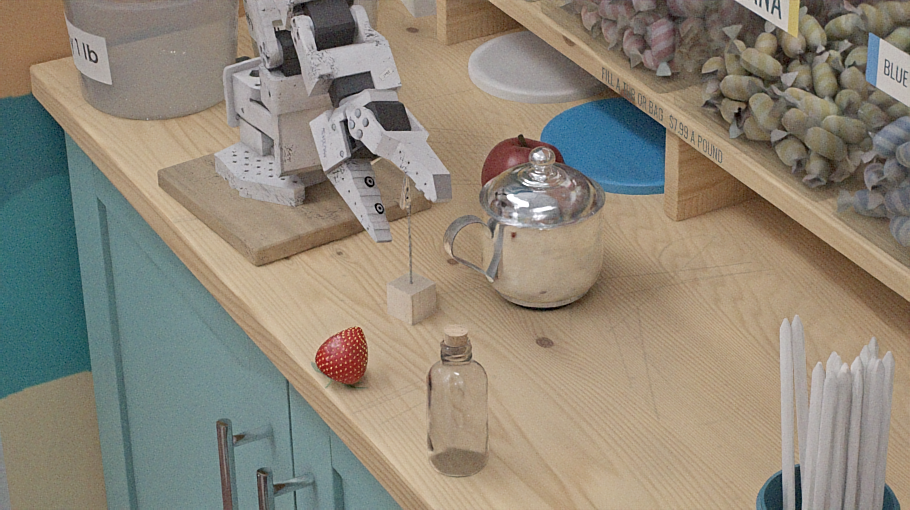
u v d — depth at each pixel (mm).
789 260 1736
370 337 1653
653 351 1630
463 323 1667
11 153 2106
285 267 1740
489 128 1931
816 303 1682
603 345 1638
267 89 1737
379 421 1561
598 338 1646
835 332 1648
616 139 1894
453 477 1504
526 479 1501
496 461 1519
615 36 1807
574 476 1503
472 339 1648
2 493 2264
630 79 1777
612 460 1517
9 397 2219
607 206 1812
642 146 1882
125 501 2237
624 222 1790
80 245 2146
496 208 1646
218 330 1850
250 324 1698
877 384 1188
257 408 1813
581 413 1565
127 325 2105
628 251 1752
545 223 1630
